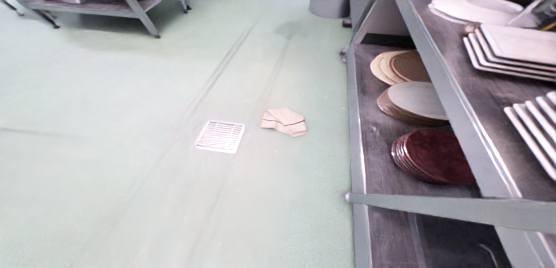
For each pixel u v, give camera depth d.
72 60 1.076
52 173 0.677
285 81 1.000
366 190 0.519
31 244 0.549
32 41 1.185
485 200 0.228
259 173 0.691
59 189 0.644
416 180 0.539
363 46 0.958
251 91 0.950
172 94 0.927
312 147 0.761
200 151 0.741
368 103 0.718
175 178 0.674
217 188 0.656
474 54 0.332
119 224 0.584
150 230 0.576
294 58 1.127
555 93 0.212
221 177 0.679
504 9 0.430
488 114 0.268
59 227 0.576
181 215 0.602
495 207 0.217
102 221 0.588
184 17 1.416
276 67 1.071
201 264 0.528
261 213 0.610
